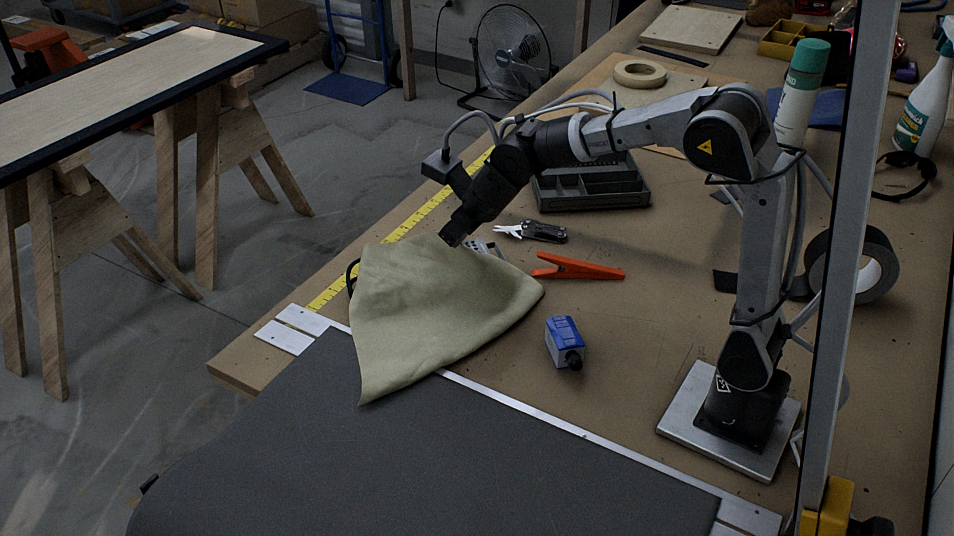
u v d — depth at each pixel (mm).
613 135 780
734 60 1890
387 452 903
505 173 875
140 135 3479
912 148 1461
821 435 658
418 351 1043
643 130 757
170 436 2046
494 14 3725
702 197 1369
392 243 1136
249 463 899
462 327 1084
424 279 1109
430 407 957
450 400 967
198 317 2443
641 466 882
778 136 1469
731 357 826
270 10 3778
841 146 509
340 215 2925
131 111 1977
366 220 2895
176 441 2032
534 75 3442
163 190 2537
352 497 863
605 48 1961
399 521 838
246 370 1020
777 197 712
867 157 503
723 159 699
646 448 910
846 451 904
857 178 514
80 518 1841
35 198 1933
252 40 2398
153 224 2882
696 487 858
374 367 1011
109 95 2066
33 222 1968
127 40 3622
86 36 4199
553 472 875
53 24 4364
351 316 1091
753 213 735
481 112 925
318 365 1019
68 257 2000
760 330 808
